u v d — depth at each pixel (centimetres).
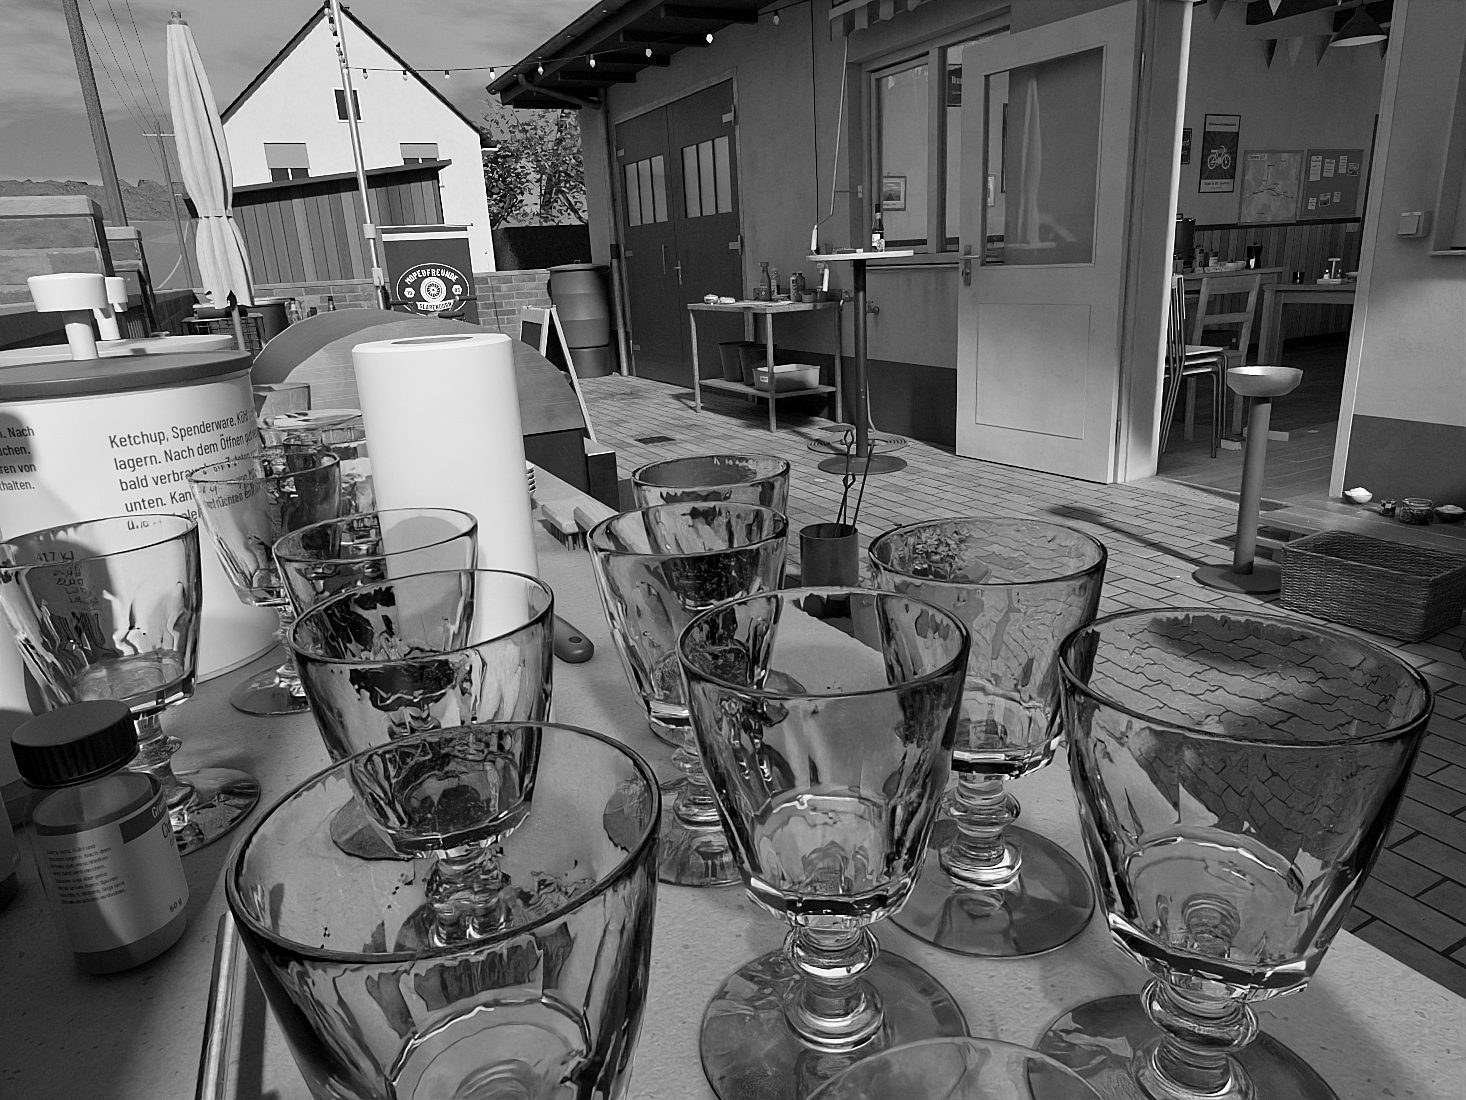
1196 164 806.9
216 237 517.1
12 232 227.9
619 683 62.7
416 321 138.8
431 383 47.1
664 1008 35.3
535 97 937.9
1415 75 311.9
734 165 718.1
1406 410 332.5
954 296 528.0
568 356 445.3
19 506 59.0
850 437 588.4
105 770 36.6
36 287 62.5
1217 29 782.1
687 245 813.9
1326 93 860.2
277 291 888.6
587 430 460.5
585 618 74.6
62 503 59.3
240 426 67.1
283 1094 32.4
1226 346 808.1
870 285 594.6
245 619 68.4
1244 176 834.3
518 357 146.8
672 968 37.2
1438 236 316.1
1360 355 342.7
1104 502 419.9
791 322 686.1
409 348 46.6
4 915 42.6
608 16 696.2
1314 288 615.5
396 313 173.9
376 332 136.7
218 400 64.7
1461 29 298.6
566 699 60.8
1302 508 341.4
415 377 46.9
